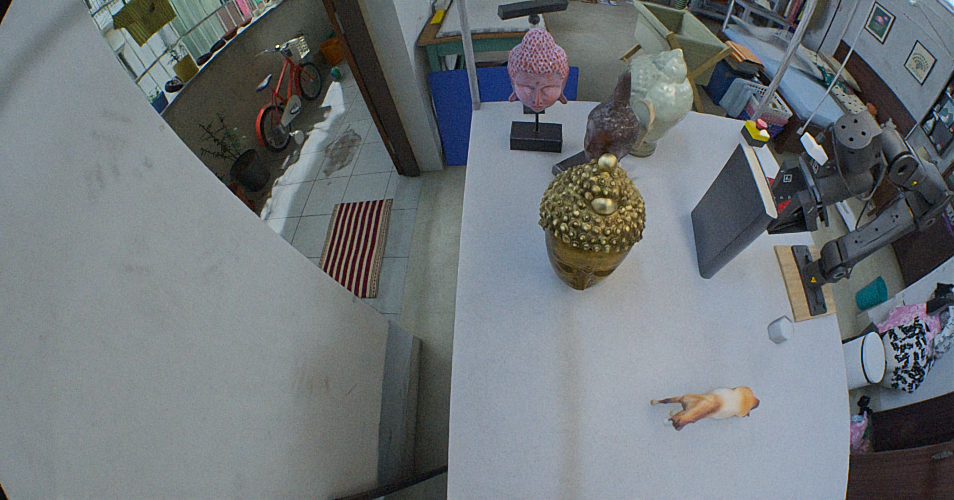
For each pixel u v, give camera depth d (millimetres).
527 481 414
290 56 1902
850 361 711
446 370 1261
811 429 345
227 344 344
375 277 1480
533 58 507
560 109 800
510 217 645
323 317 625
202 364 288
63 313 84
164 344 228
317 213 1726
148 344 202
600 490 392
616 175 355
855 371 663
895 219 220
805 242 545
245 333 387
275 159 2058
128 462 117
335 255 1561
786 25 1694
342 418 649
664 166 682
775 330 445
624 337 511
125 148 163
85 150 105
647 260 574
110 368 137
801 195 276
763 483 327
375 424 821
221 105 1541
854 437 663
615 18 2810
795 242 550
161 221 234
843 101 1332
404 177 1779
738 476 351
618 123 469
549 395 479
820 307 446
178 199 261
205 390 283
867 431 631
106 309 146
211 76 1364
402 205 1681
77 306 105
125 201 175
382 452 837
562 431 449
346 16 866
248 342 391
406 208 1669
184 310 270
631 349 499
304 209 1756
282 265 495
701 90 2064
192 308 285
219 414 298
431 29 1188
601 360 497
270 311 454
